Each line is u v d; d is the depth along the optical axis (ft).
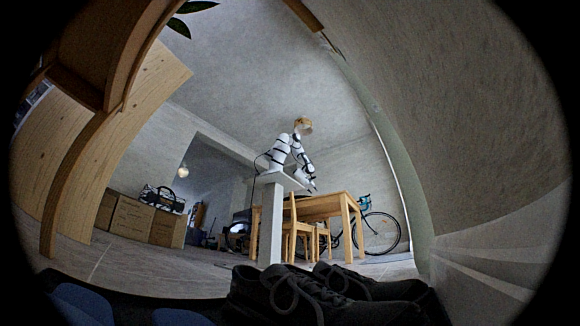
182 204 5.347
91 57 0.316
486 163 0.191
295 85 6.696
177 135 7.237
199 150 11.914
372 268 2.402
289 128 9.367
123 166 4.636
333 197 4.952
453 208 0.450
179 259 2.444
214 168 14.566
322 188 9.976
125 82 0.633
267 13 3.548
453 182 0.415
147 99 1.954
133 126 1.741
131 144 5.097
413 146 0.924
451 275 0.319
